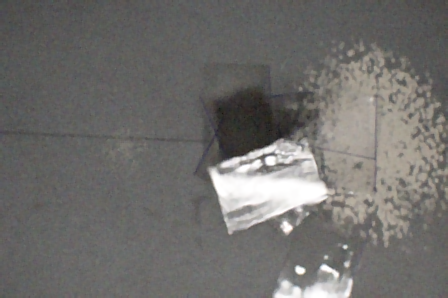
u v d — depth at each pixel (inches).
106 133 44.65
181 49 46.59
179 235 43.33
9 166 43.59
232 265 43.11
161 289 42.38
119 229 43.12
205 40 46.90
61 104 44.92
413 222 44.77
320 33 47.73
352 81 46.97
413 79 47.39
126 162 44.27
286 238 43.82
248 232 43.73
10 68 45.27
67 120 44.67
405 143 46.12
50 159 43.92
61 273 42.15
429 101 47.06
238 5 47.77
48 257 42.33
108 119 44.91
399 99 46.90
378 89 46.99
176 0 47.49
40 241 42.54
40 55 45.67
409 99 46.98
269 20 47.67
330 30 47.85
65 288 41.94
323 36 47.68
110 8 46.94
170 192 43.99
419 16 48.69
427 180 45.58
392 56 47.71
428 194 45.34
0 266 41.96
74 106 44.95
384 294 43.40
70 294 41.87
